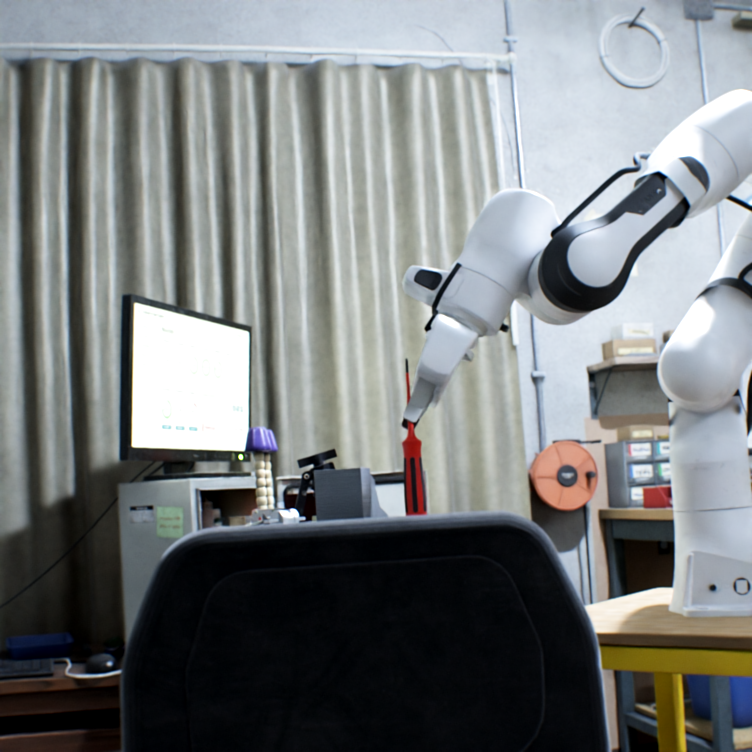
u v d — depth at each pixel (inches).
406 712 35.79
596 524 132.47
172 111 123.35
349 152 127.41
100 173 120.08
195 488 91.45
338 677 35.82
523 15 138.28
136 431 90.11
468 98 131.10
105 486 115.46
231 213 122.26
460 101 129.60
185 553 36.51
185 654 35.69
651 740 130.92
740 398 59.22
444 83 130.70
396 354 126.76
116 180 121.39
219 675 35.46
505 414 127.65
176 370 96.73
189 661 35.52
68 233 119.76
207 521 101.76
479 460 125.63
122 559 92.48
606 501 133.11
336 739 35.38
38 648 97.40
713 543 57.02
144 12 127.09
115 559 115.43
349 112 127.92
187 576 36.24
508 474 126.66
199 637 35.68
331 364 122.93
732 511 57.32
